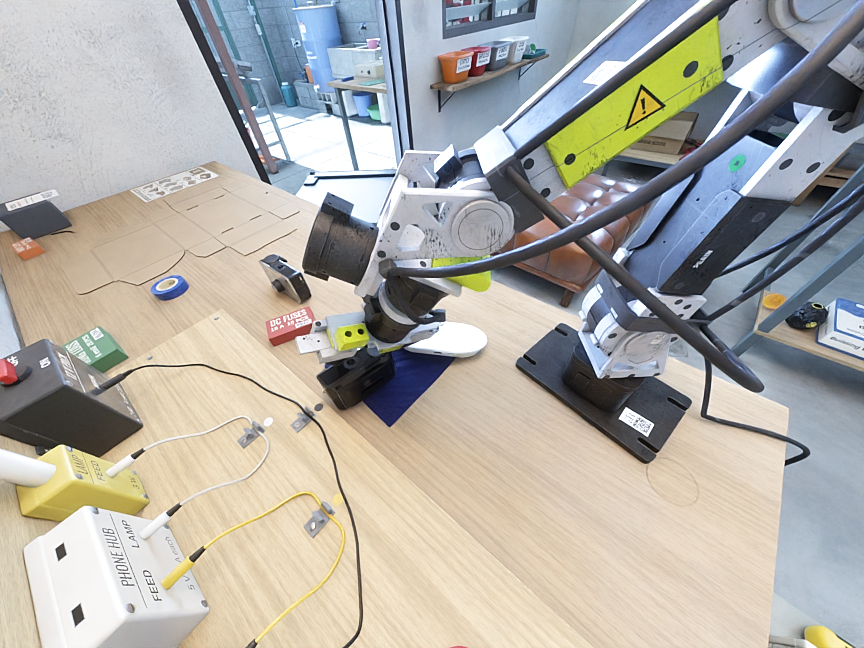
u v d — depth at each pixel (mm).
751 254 1948
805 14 132
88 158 978
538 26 2443
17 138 863
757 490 348
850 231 2046
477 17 3294
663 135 2516
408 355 505
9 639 200
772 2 134
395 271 214
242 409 444
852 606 874
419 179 253
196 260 737
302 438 409
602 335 324
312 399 448
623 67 154
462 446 401
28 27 801
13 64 808
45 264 767
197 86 1095
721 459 371
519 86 2617
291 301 615
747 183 203
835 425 1212
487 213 200
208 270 706
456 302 584
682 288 260
